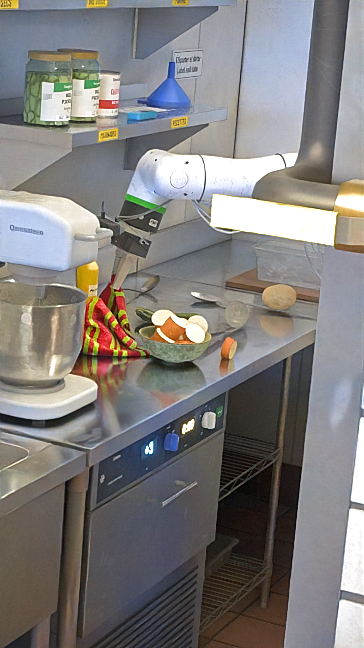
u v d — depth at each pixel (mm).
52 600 3061
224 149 5196
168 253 4882
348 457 1061
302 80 5122
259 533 5180
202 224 5080
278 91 5165
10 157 3816
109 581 3373
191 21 4390
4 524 2833
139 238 3752
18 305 3190
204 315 4232
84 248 3218
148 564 3547
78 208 3253
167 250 4872
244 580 4786
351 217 924
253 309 4344
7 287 3381
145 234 3785
